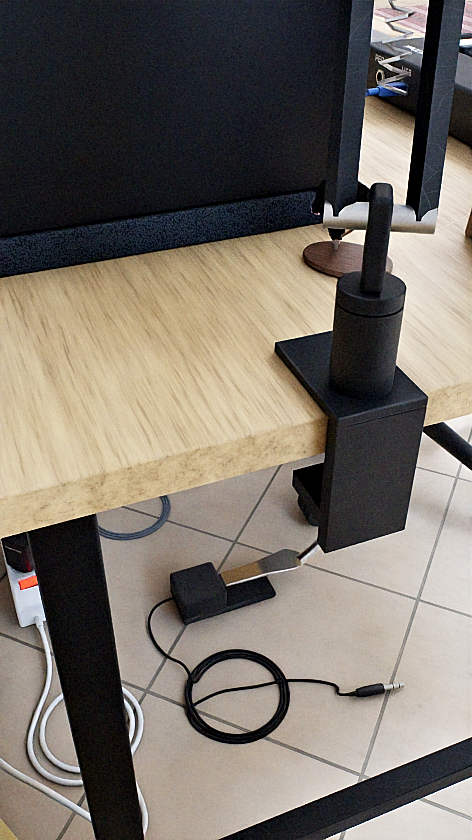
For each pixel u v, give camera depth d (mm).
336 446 384
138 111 472
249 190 529
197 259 519
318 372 405
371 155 674
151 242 521
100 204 496
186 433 376
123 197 499
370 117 755
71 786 1002
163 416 386
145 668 1139
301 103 508
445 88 324
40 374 414
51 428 378
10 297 479
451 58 320
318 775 1014
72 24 433
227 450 376
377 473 407
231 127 500
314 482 457
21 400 396
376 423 386
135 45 451
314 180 543
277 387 405
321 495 414
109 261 517
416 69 732
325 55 496
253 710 1086
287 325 454
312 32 484
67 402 395
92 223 504
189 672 1121
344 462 393
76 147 471
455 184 623
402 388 394
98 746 597
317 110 515
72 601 497
